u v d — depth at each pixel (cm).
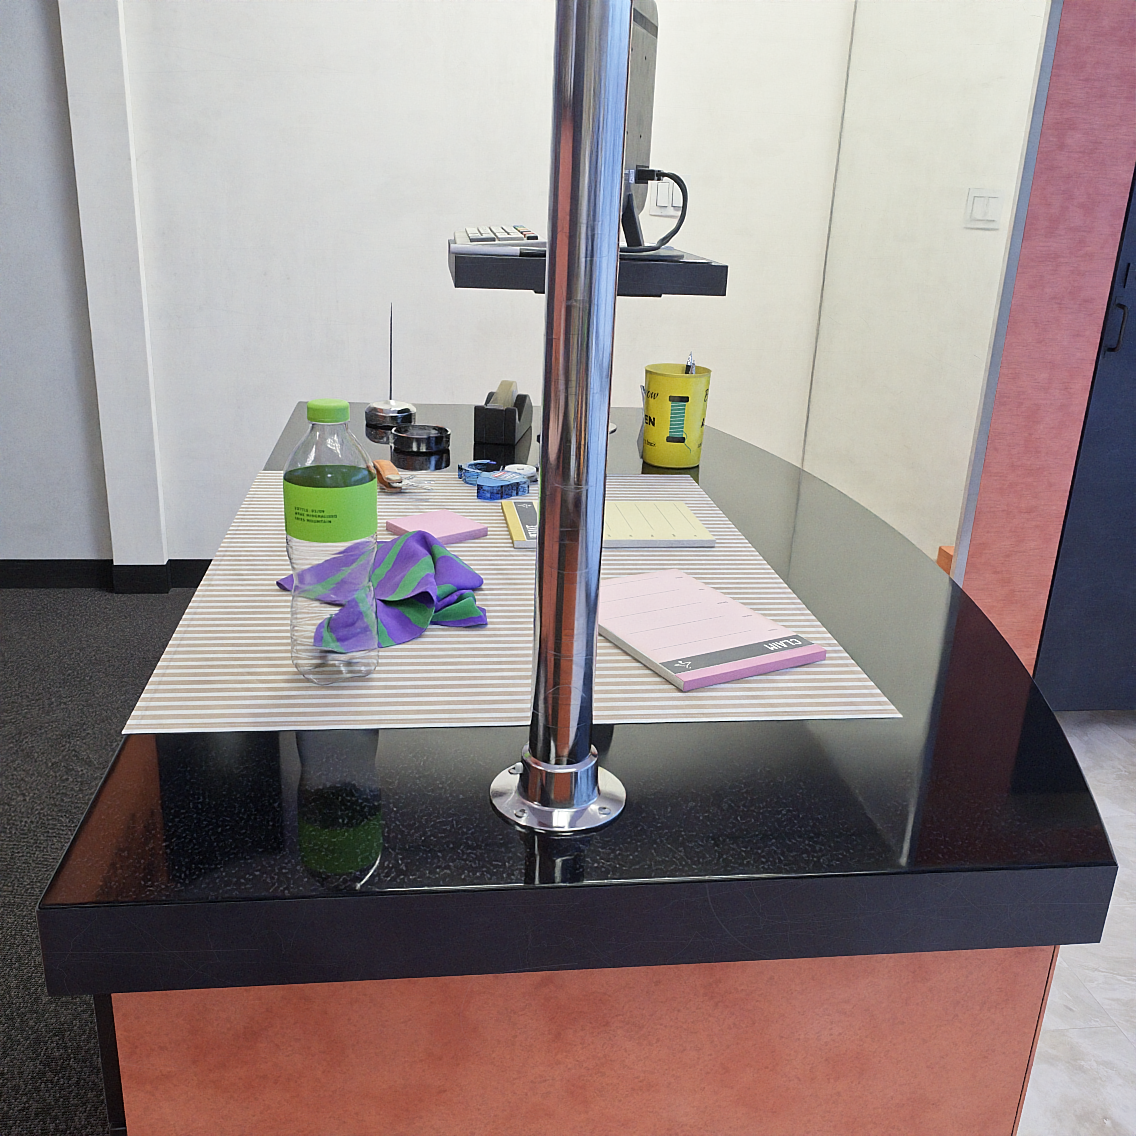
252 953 58.1
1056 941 64.9
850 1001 67.1
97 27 288.1
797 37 315.3
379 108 307.7
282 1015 62.2
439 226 320.2
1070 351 240.2
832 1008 67.1
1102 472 251.4
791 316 342.2
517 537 112.1
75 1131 152.1
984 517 251.0
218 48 297.7
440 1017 63.6
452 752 72.2
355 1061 63.9
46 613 322.3
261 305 321.3
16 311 313.4
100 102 294.0
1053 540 255.2
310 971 59.0
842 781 70.9
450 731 74.9
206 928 57.3
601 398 58.2
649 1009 65.4
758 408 350.8
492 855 61.5
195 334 321.6
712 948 61.8
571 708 63.8
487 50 306.2
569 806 65.3
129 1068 62.1
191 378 325.7
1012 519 252.1
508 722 76.3
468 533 113.3
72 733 256.3
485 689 81.1
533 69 309.4
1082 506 253.7
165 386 325.5
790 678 85.2
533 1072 65.9
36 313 314.2
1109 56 220.3
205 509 339.2
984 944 64.3
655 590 99.4
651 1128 68.5
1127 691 272.4
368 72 304.3
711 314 338.9
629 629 90.5
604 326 57.0
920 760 74.0
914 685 85.2
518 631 91.6
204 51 297.5
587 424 58.3
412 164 313.7
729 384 347.0
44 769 240.8
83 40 288.7
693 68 314.6
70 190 304.7
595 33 52.0
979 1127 72.1
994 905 63.4
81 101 293.4
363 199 315.1
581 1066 66.2
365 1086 64.6
